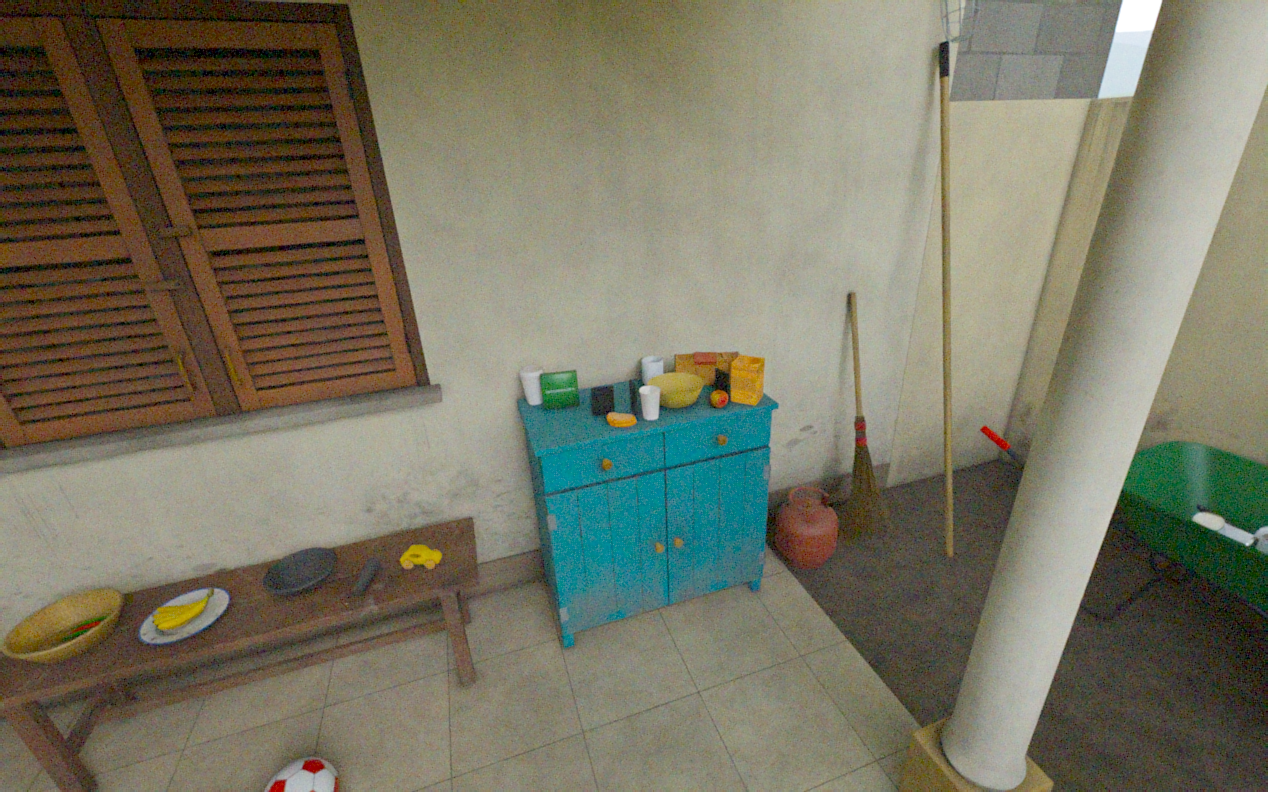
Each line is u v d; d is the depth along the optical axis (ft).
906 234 7.805
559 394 6.392
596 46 5.659
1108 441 3.073
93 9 4.408
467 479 7.008
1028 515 3.490
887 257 7.847
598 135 5.985
